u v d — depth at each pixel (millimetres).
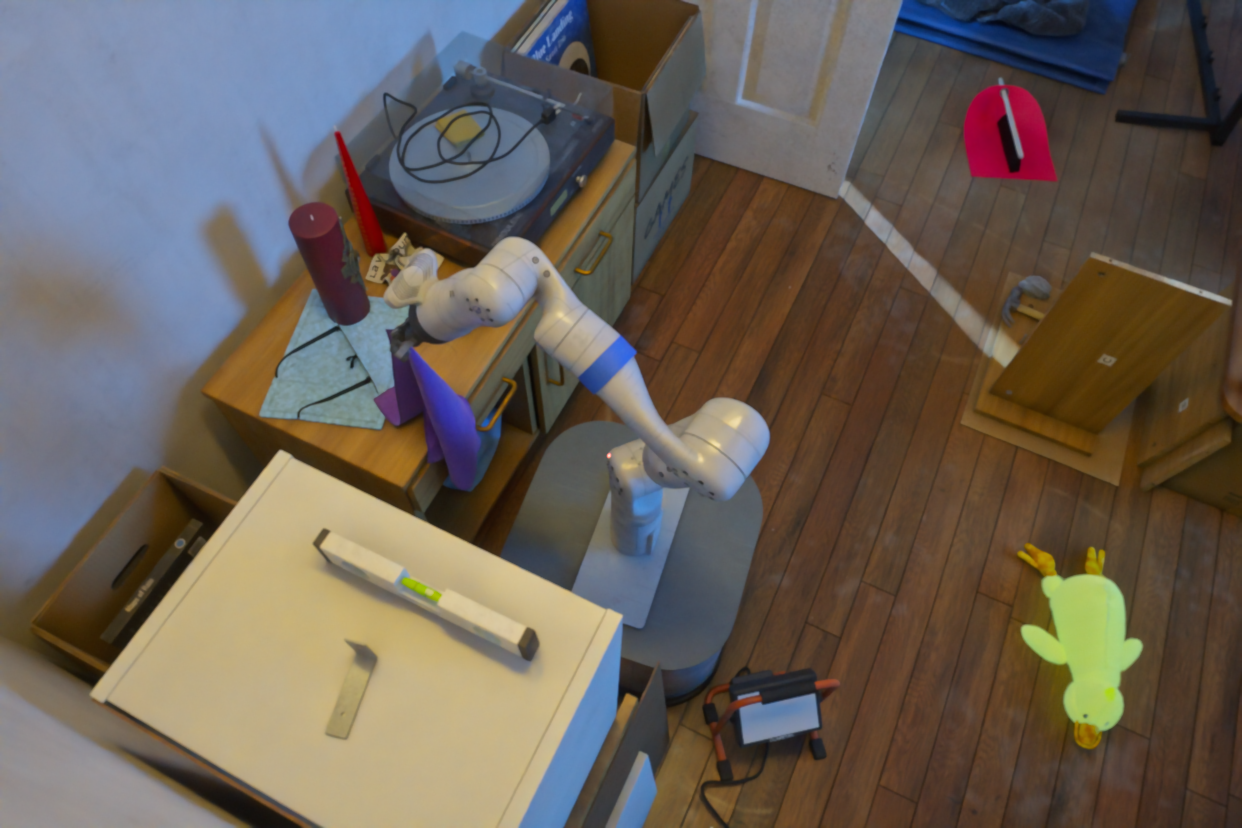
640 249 2269
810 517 2006
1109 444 2116
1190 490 2028
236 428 1546
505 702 755
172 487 1445
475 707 753
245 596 800
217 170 1325
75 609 1338
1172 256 2442
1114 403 1998
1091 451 2086
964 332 2289
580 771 1041
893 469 2074
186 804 689
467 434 1399
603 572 1604
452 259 1581
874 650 1848
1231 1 3076
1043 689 1812
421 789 718
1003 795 1704
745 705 1495
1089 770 1730
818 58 2177
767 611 1888
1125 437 2128
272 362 1458
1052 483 2063
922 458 2091
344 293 1422
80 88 1060
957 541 1981
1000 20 2865
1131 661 1818
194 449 1539
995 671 1830
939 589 1921
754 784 1707
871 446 2106
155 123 1184
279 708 749
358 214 1487
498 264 925
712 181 2556
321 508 847
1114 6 2921
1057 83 2819
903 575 1937
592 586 1590
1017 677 1824
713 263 2394
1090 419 2076
